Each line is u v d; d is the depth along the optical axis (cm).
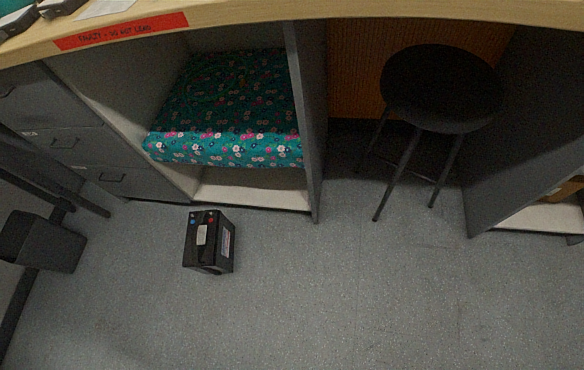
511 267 89.4
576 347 72.2
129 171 91.1
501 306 83.9
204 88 87.0
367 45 87.4
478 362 77.2
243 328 94.9
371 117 120.2
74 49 39.5
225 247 100.2
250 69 88.0
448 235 99.4
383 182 115.1
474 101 53.3
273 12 30.8
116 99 67.0
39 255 98.1
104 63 61.3
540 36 58.7
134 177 95.7
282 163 74.0
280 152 69.3
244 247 110.5
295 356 87.9
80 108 58.8
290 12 30.5
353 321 90.5
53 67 48.9
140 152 80.0
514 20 25.3
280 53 90.0
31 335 103.9
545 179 58.1
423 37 80.4
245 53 93.5
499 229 96.8
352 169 120.7
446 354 80.4
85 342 99.6
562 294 81.0
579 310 77.2
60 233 108.2
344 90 108.3
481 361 77.1
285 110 75.6
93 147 77.7
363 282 96.5
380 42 85.4
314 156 75.1
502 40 74.1
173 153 78.3
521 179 68.0
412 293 91.7
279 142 69.7
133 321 101.7
